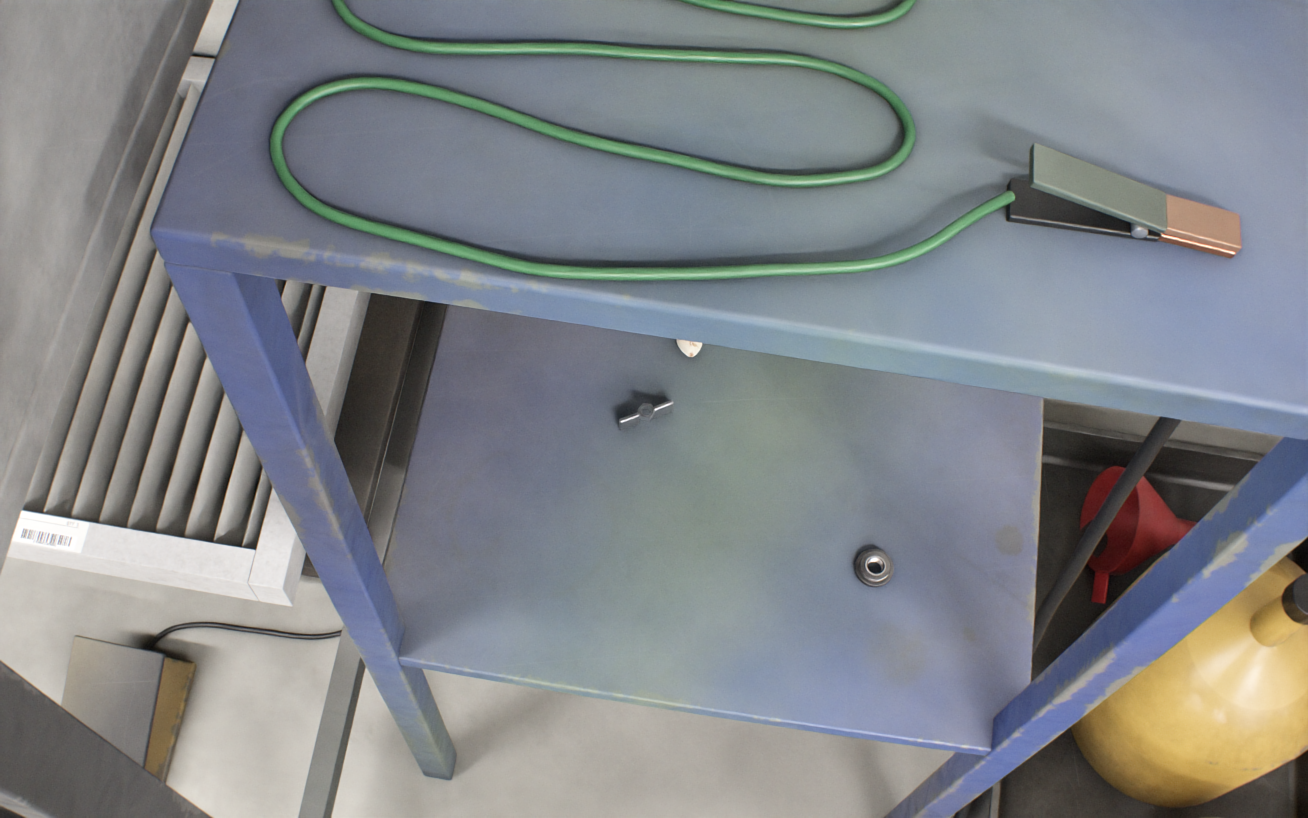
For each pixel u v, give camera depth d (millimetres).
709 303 437
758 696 866
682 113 468
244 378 528
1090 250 451
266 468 608
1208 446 1317
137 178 503
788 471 933
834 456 939
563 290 437
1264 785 1220
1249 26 499
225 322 489
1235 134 476
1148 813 1208
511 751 1218
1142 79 484
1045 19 494
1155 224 443
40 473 1123
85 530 1085
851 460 938
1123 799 1213
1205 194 463
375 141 459
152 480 1125
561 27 482
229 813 1182
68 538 1081
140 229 1216
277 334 520
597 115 466
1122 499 833
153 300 1199
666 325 444
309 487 620
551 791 1204
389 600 813
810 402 956
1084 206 453
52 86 425
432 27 480
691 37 482
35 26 406
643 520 914
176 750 1204
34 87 413
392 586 888
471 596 888
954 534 918
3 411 428
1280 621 1007
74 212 457
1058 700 736
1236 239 447
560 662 871
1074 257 450
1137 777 1161
